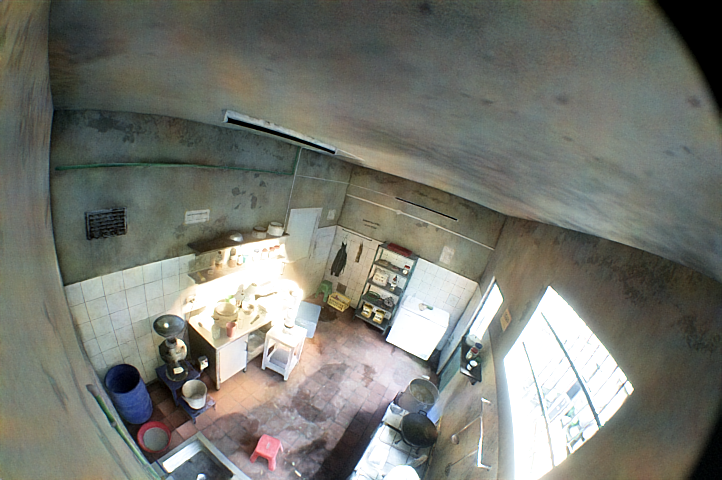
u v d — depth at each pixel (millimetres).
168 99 817
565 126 224
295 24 234
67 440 101
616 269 602
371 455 1699
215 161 2074
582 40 69
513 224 2799
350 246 4945
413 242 4265
